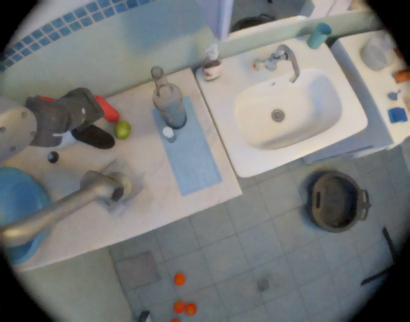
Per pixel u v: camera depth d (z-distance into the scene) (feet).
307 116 2.925
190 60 2.427
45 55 1.507
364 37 2.726
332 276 4.656
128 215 2.195
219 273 4.733
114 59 1.923
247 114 2.936
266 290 4.628
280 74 2.585
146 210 2.200
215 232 4.907
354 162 5.168
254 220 4.946
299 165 5.173
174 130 2.353
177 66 2.447
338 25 2.713
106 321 3.510
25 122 0.740
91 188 1.651
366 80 2.587
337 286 4.603
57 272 2.962
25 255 1.771
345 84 2.556
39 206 1.866
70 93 1.286
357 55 2.661
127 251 4.841
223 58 2.643
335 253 4.761
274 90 2.917
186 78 2.475
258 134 2.886
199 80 2.575
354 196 4.738
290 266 4.733
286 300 4.581
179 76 2.481
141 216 2.192
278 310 4.539
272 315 4.519
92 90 2.238
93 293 3.584
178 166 2.280
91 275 3.785
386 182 5.055
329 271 4.683
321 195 4.523
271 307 4.558
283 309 4.541
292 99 2.979
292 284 4.651
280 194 5.050
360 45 2.695
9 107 0.664
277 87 2.871
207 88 2.555
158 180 2.259
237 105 2.791
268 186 5.089
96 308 3.444
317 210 4.465
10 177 2.083
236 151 2.408
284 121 2.925
